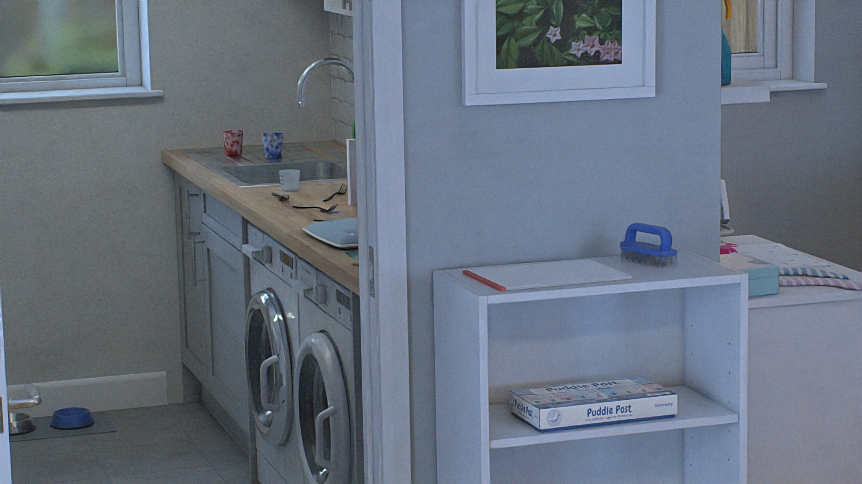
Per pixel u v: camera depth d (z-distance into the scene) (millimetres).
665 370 4617
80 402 7227
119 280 7215
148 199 7200
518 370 4506
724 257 4907
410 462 4485
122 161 7150
